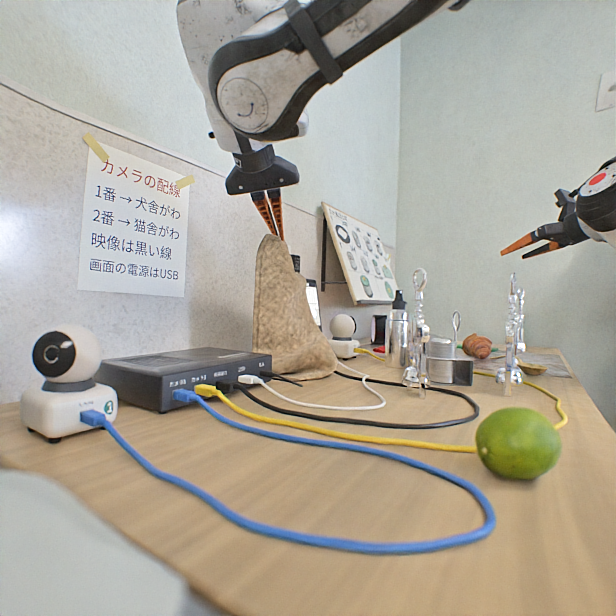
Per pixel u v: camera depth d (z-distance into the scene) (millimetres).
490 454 276
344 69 311
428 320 1626
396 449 346
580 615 169
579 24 1345
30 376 465
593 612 172
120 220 567
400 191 1690
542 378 707
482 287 1514
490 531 213
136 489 256
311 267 1065
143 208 600
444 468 308
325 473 294
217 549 197
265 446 344
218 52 329
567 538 213
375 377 673
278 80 322
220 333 761
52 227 482
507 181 1461
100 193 536
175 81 639
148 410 440
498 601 166
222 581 173
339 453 333
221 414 434
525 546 204
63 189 491
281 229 636
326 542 201
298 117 356
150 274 616
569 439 375
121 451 319
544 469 268
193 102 677
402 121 1684
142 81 583
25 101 450
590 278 1317
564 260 1361
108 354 560
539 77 1393
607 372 1289
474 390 596
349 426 405
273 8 370
